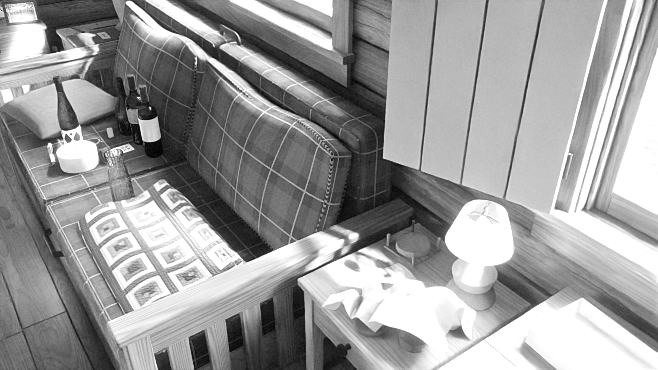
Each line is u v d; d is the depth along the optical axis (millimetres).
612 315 1333
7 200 2978
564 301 1370
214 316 1569
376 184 1806
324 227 1778
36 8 3423
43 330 2252
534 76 1220
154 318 1447
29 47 3413
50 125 2534
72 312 2331
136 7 2865
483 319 1497
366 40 1873
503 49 1232
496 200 1588
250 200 1976
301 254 1654
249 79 2158
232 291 1535
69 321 2291
